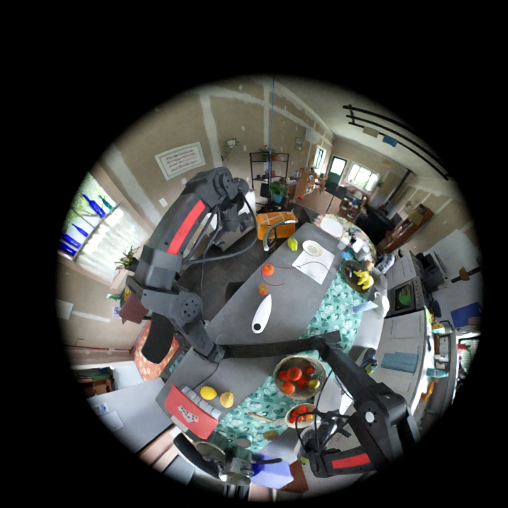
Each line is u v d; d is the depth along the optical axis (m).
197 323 0.191
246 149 0.860
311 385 0.298
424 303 0.509
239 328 0.459
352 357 0.393
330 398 0.273
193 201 0.100
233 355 0.391
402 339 0.635
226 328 0.456
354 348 0.412
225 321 0.469
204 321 1.286
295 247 0.610
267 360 0.405
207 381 0.343
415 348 0.409
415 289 0.707
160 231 0.084
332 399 0.265
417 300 0.617
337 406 0.229
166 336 0.537
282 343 0.419
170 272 0.109
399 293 0.972
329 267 0.604
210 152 0.611
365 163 1.744
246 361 0.400
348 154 1.862
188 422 0.170
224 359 0.397
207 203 0.122
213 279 1.561
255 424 0.257
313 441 0.098
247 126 0.498
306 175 2.256
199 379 0.341
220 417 0.260
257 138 0.757
